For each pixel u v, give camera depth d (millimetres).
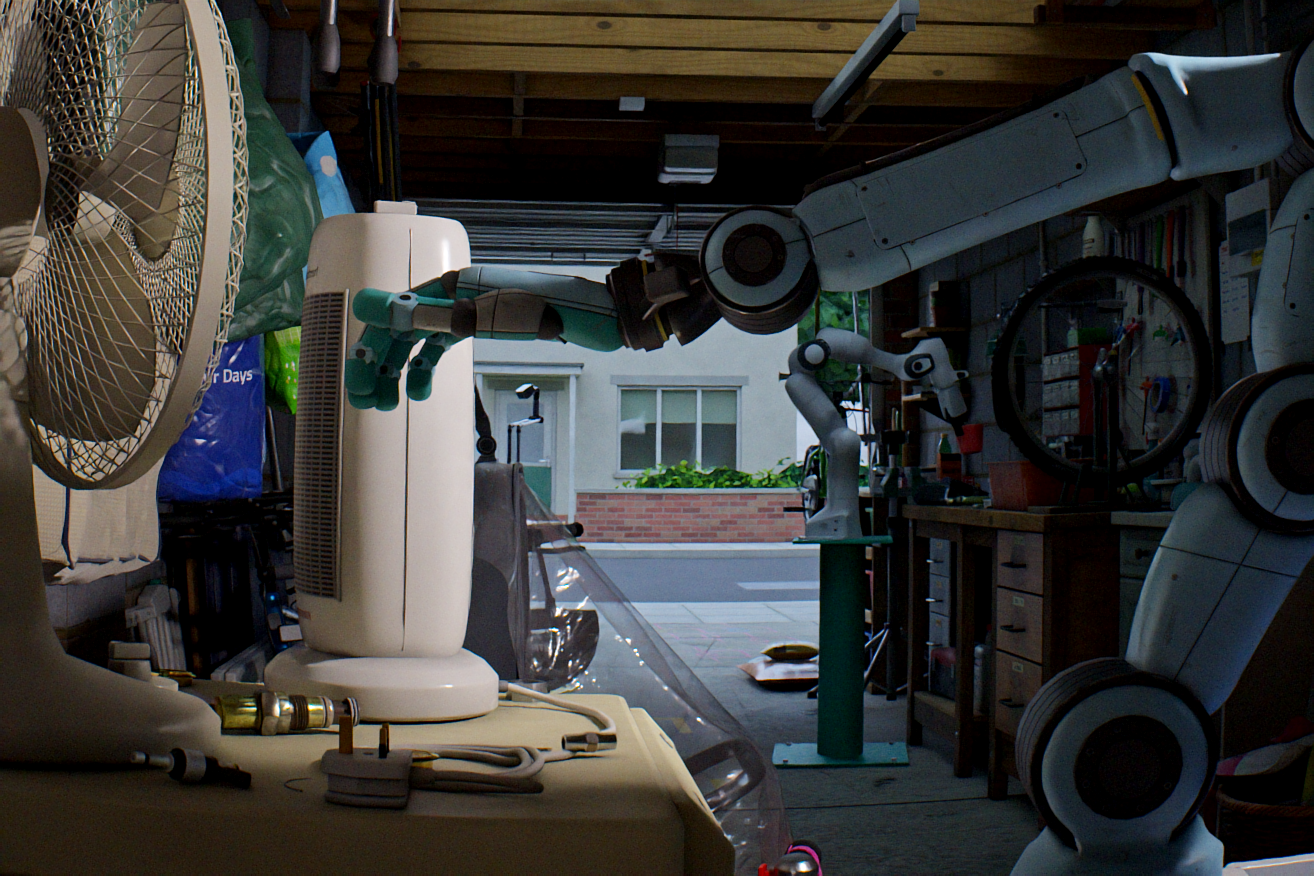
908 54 5680
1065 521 4540
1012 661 4795
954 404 6176
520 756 1075
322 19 1639
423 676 1265
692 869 970
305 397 1353
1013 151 1203
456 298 1219
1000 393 4731
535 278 1216
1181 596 1104
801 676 7675
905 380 6292
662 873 904
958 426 6182
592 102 6760
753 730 6466
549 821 911
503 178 8271
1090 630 4529
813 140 7189
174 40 1093
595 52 5988
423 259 1358
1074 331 5883
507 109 6731
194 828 891
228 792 939
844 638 5839
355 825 899
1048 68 6080
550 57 5973
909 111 6833
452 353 1352
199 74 1033
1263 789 3222
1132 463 4712
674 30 5612
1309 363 1126
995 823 4523
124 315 1121
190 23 1049
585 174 8302
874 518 7640
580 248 8773
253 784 971
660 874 904
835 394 7121
